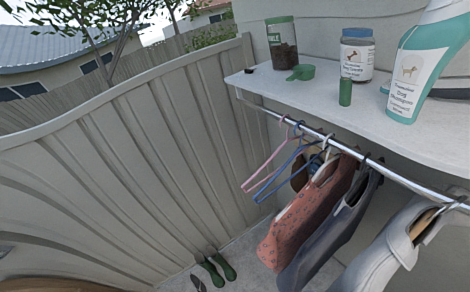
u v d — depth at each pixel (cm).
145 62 529.5
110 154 85.5
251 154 142.9
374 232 86.6
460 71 37.3
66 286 91.9
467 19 20.0
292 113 107.4
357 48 40.6
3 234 71.9
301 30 72.1
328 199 63.1
